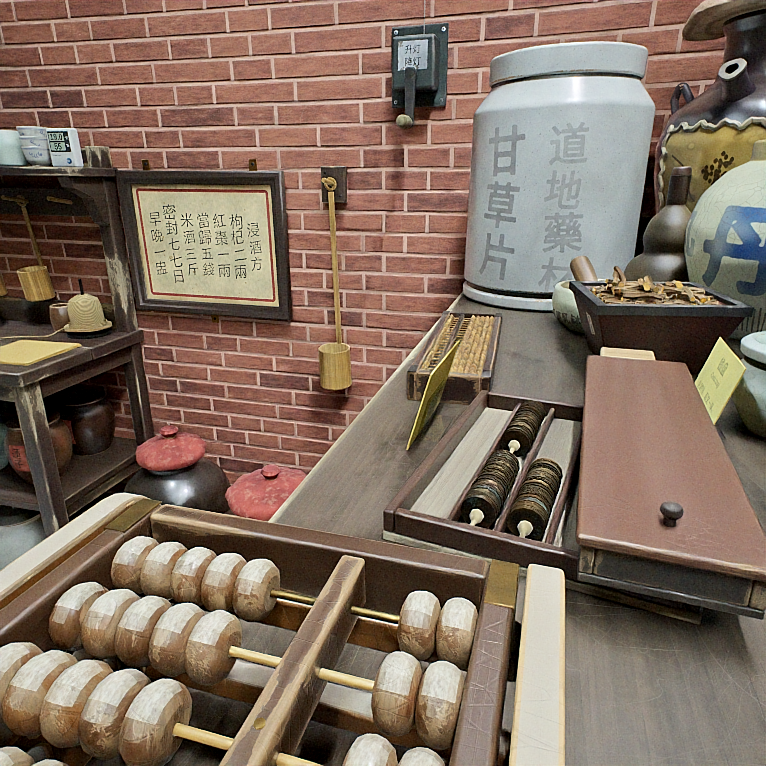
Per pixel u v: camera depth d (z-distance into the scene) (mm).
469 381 581
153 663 174
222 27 1325
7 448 1483
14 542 1636
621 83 892
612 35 1125
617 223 945
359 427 540
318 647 166
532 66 899
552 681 152
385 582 205
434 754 138
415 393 600
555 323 912
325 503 415
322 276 1453
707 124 900
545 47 882
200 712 257
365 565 205
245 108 1370
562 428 522
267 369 1587
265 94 1346
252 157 1403
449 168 1286
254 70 1335
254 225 1450
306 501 418
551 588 185
